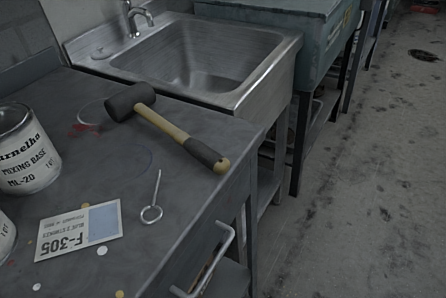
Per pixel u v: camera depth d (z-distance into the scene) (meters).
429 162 1.697
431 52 2.564
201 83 1.186
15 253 0.464
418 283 1.240
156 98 0.743
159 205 0.510
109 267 0.437
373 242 1.380
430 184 1.589
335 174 1.681
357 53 1.774
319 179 1.664
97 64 0.918
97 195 0.535
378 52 2.626
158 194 0.527
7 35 0.778
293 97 1.768
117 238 0.470
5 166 0.499
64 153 0.621
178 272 0.517
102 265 0.440
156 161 0.586
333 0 1.019
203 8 1.157
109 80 0.822
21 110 0.518
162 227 0.479
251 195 0.751
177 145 0.615
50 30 0.866
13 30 0.786
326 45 1.101
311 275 1.293
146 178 0.556
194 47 1.196
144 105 0.666
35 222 0.503
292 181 1.520
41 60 0.846
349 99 1.976
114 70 0.883
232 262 1.105
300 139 1.327
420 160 1.712
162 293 0.489
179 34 1.166
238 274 1.072
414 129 1.898
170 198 0.519
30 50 0.837
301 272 1.305
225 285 1.047
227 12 1.117
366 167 1.702
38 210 0.520
